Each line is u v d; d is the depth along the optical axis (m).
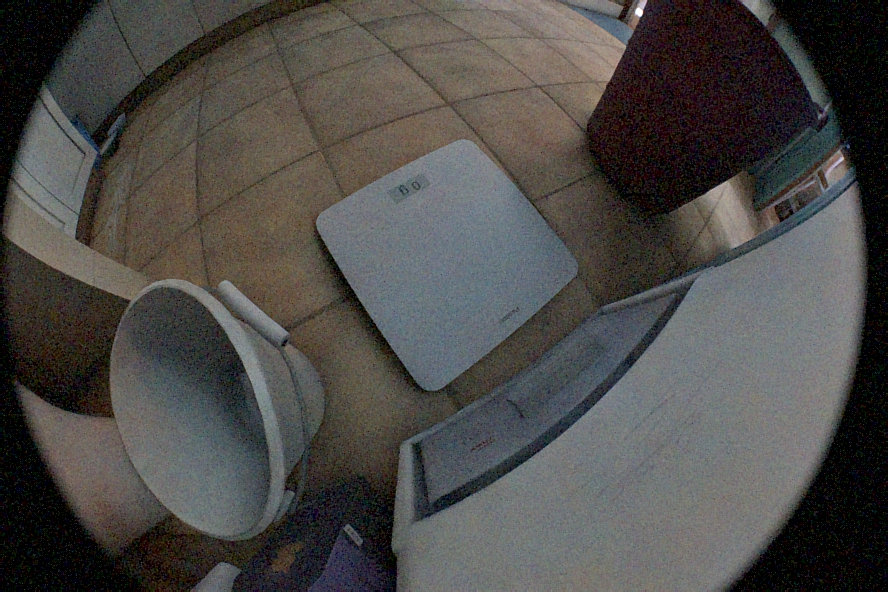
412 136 0.434
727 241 0.470
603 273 0.390
